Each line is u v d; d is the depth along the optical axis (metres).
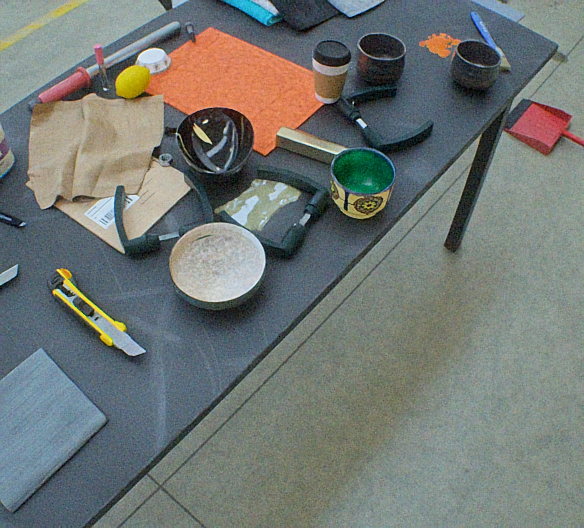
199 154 0.977
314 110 1.052
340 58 0.972
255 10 1.210
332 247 0.886
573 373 1.581
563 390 1.552
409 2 1.287
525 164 2.045
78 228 0.900
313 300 0.836
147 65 1.096
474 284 1.751
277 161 0.984
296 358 1.610
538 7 2.704
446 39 1.202
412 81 1.114
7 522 0.642
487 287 1.746
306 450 1.464
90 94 1.063
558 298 1.725
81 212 0.913
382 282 1.751
